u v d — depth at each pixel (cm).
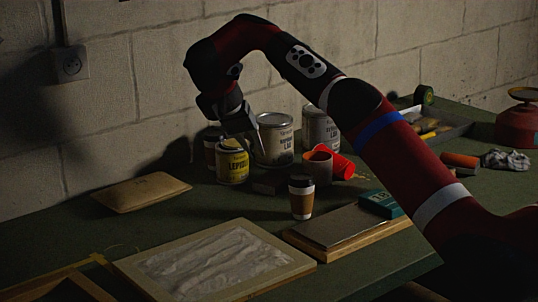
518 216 133.5
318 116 225.8
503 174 215.9
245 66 232.0
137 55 208.1
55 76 193.2
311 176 191.2
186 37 216.2
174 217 196.2
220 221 193.8
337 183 212.8
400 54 273.5
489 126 250.0
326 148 217.5
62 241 186.0
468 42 295.7
